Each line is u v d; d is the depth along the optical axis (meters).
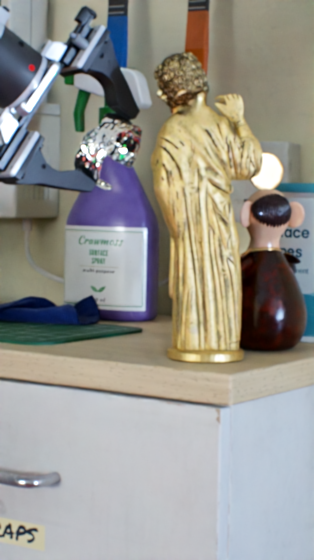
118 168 1.438
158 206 1.546
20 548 1.188
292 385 1.143
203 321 1.127
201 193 1.118
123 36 1.496
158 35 1.535
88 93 1.467
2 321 1.390
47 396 1.163
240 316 1.144
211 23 1.496
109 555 1.135
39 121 1.584
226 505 1.082
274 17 1.452
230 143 1.125
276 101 1.456
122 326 1.366
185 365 1.106
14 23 1.554
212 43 1.496
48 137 1.600
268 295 1.191
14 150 1.123
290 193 1.276
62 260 1.626
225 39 1.487
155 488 1.105
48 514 1.169
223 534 1.081
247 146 1.130
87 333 1.297
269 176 1.213
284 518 1.162
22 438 1.181
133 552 1.121
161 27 1.532
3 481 1.145
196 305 1.126
